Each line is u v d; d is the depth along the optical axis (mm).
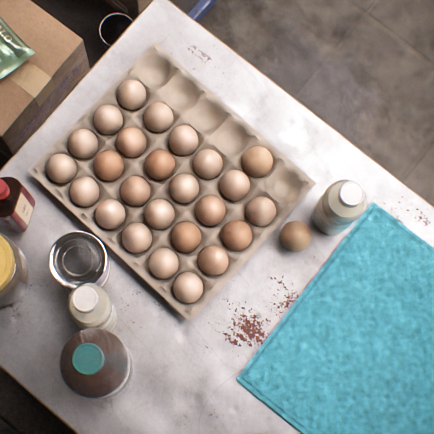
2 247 1219
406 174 2161
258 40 2228
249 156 1327
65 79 1842
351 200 1189
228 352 1322
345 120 2183
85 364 1034
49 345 1325
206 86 1378
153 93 1371
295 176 1356
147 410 1306
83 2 2068
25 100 1759
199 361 1320
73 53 1784
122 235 1320
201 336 1327
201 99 1375
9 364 1320
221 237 1328
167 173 1336
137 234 1298
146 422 1302
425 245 1349
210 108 1386
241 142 1378
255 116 1395
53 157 1330
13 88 1764
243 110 1397
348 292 1335
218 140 1374
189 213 1335
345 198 1189
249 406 1306
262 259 1350
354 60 2217
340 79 2205
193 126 1371
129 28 1425
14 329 1330
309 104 2192
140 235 1299
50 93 1817
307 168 1378
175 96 1400
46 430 2156
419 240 1351
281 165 1351
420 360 1315
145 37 1422
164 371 1317
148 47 1391
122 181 1354
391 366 1313
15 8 1797
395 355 1317
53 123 1394
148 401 1308
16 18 1793
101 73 1410
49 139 1389
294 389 1307
